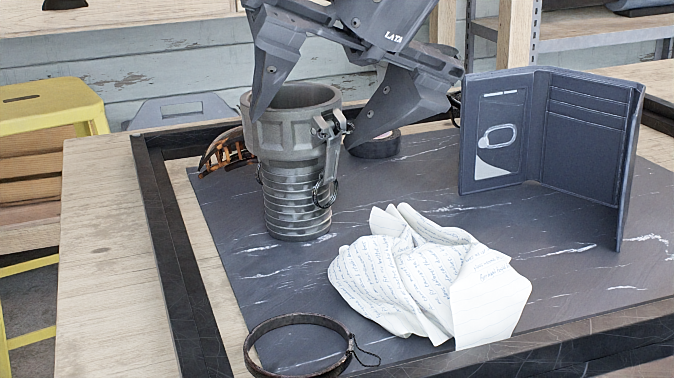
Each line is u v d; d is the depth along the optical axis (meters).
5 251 1.878
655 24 2.473
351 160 0.711
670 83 0.924
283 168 0.532
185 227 0.568
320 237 0.564
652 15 2.617
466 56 2.702
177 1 1.769
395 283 0.431
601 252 0.526
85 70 2.306
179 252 0.530
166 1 1.761
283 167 0.532
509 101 0.606
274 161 0.533
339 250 0.512
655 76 0.956
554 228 0.563
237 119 0.852
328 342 0.438
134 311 0.482
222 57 2.430
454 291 0.405
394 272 0.432
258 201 0.630
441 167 0.686
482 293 0.413
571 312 0.458
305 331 0.449
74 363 0.432
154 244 0.517
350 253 0.456
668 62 1.019
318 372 0.400
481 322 0.416
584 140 0.591
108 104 2.372
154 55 2.357
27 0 1.663
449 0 2.497
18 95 1.465
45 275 2.093
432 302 0.428
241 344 0.444
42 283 2.052
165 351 0.440
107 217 0.617
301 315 0.453
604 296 0.473
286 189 0.539
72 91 1.479
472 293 0.410
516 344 0.394
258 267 0.524
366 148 0.708
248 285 0.502
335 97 0.527
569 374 0.397
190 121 2.153
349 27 0.449
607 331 0.404
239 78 2.476
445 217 0.588
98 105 1.397
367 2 0.438
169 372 0.421
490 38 2.520
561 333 0.402
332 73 2.577
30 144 1.890
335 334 0.445
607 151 0.578
